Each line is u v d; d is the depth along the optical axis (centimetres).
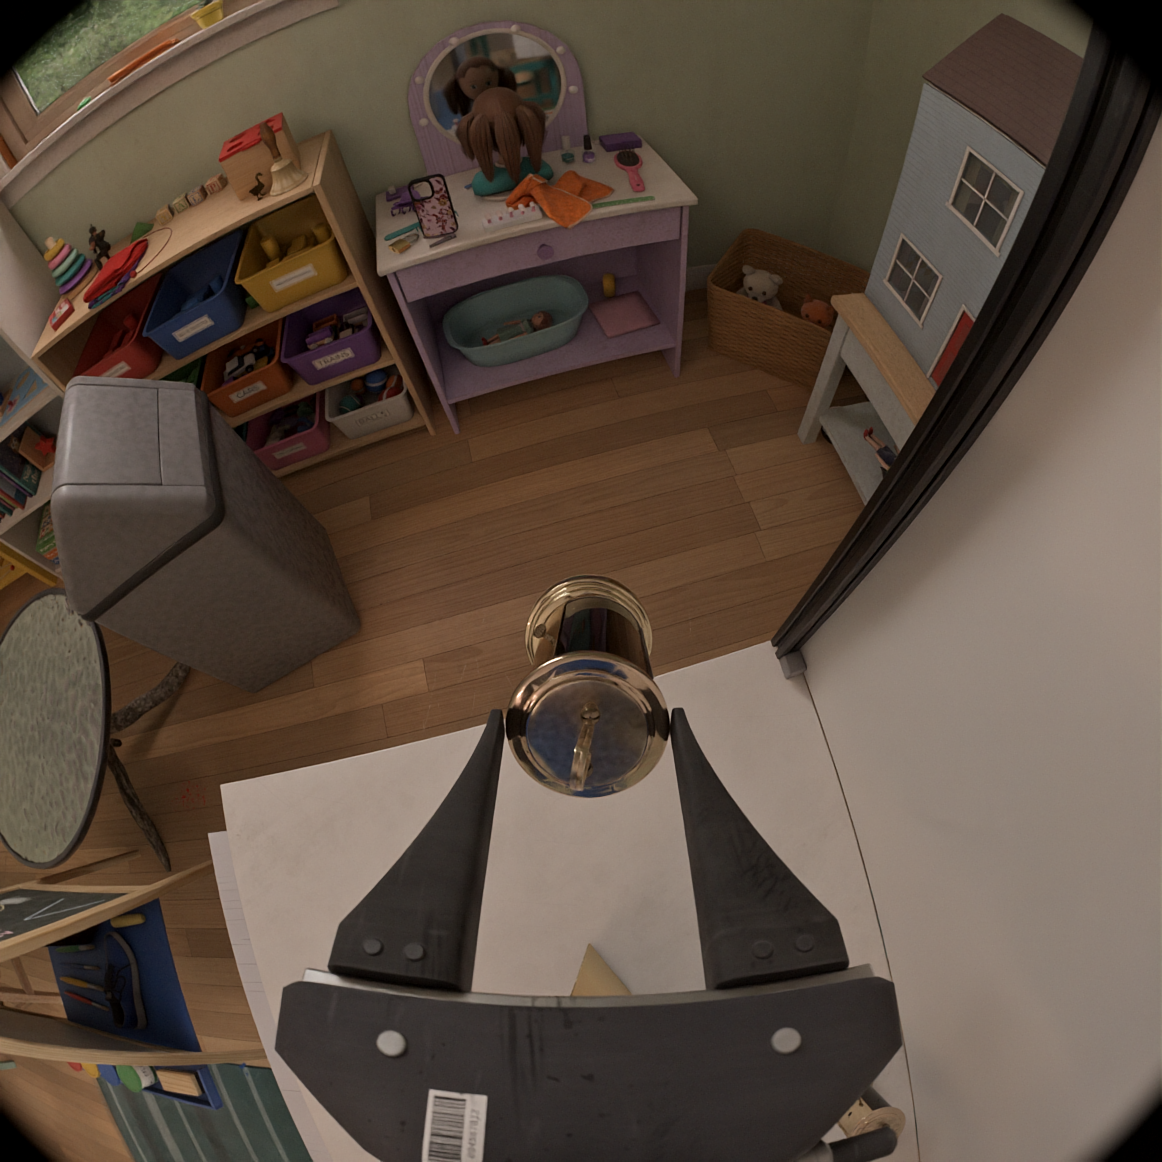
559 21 81.7
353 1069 7.6
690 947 43.5
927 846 32.3
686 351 162.7
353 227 102.9
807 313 142.0
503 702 130.5
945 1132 26.1
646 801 48.6
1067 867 17.7
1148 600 12.6
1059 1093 13.9
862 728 40.6
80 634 97.6
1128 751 14.1
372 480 155.8
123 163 74.7
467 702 131.2
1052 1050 15.9
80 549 67.5
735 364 159.6
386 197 110.4
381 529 149.7
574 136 110.4
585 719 17.3
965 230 65.7
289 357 121.3
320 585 121.1
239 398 124.0
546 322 147.7
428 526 148.5
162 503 73.5
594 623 22.1
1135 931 12.2
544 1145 6.6
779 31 86.4
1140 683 13.3
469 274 110.0
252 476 106.7
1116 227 8.8
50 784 85.3
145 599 85.6
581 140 111.9
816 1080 7.2
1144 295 9.0
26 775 86.3
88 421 69.2
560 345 148.2
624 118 111.0
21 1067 83.9
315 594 116.8
